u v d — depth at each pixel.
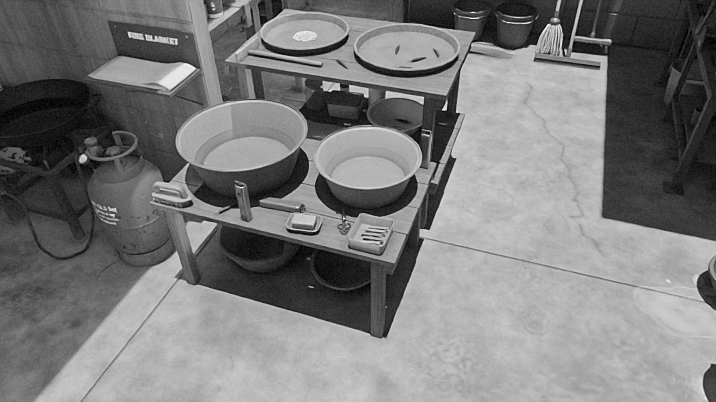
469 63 3.967
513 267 2.468
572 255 2.516
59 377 2.093
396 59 2.402
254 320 2.276
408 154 2.180
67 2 2.412
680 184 2.808
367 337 2.201
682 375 2.044
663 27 3.954
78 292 2.411
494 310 2.289
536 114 3.431
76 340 2.219
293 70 2.353
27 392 2.048
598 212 2.733
